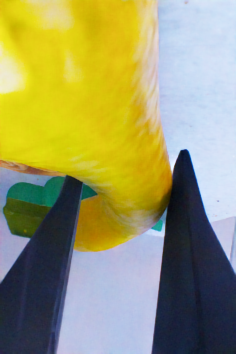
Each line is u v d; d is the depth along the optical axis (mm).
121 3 60
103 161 100
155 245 780
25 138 72
